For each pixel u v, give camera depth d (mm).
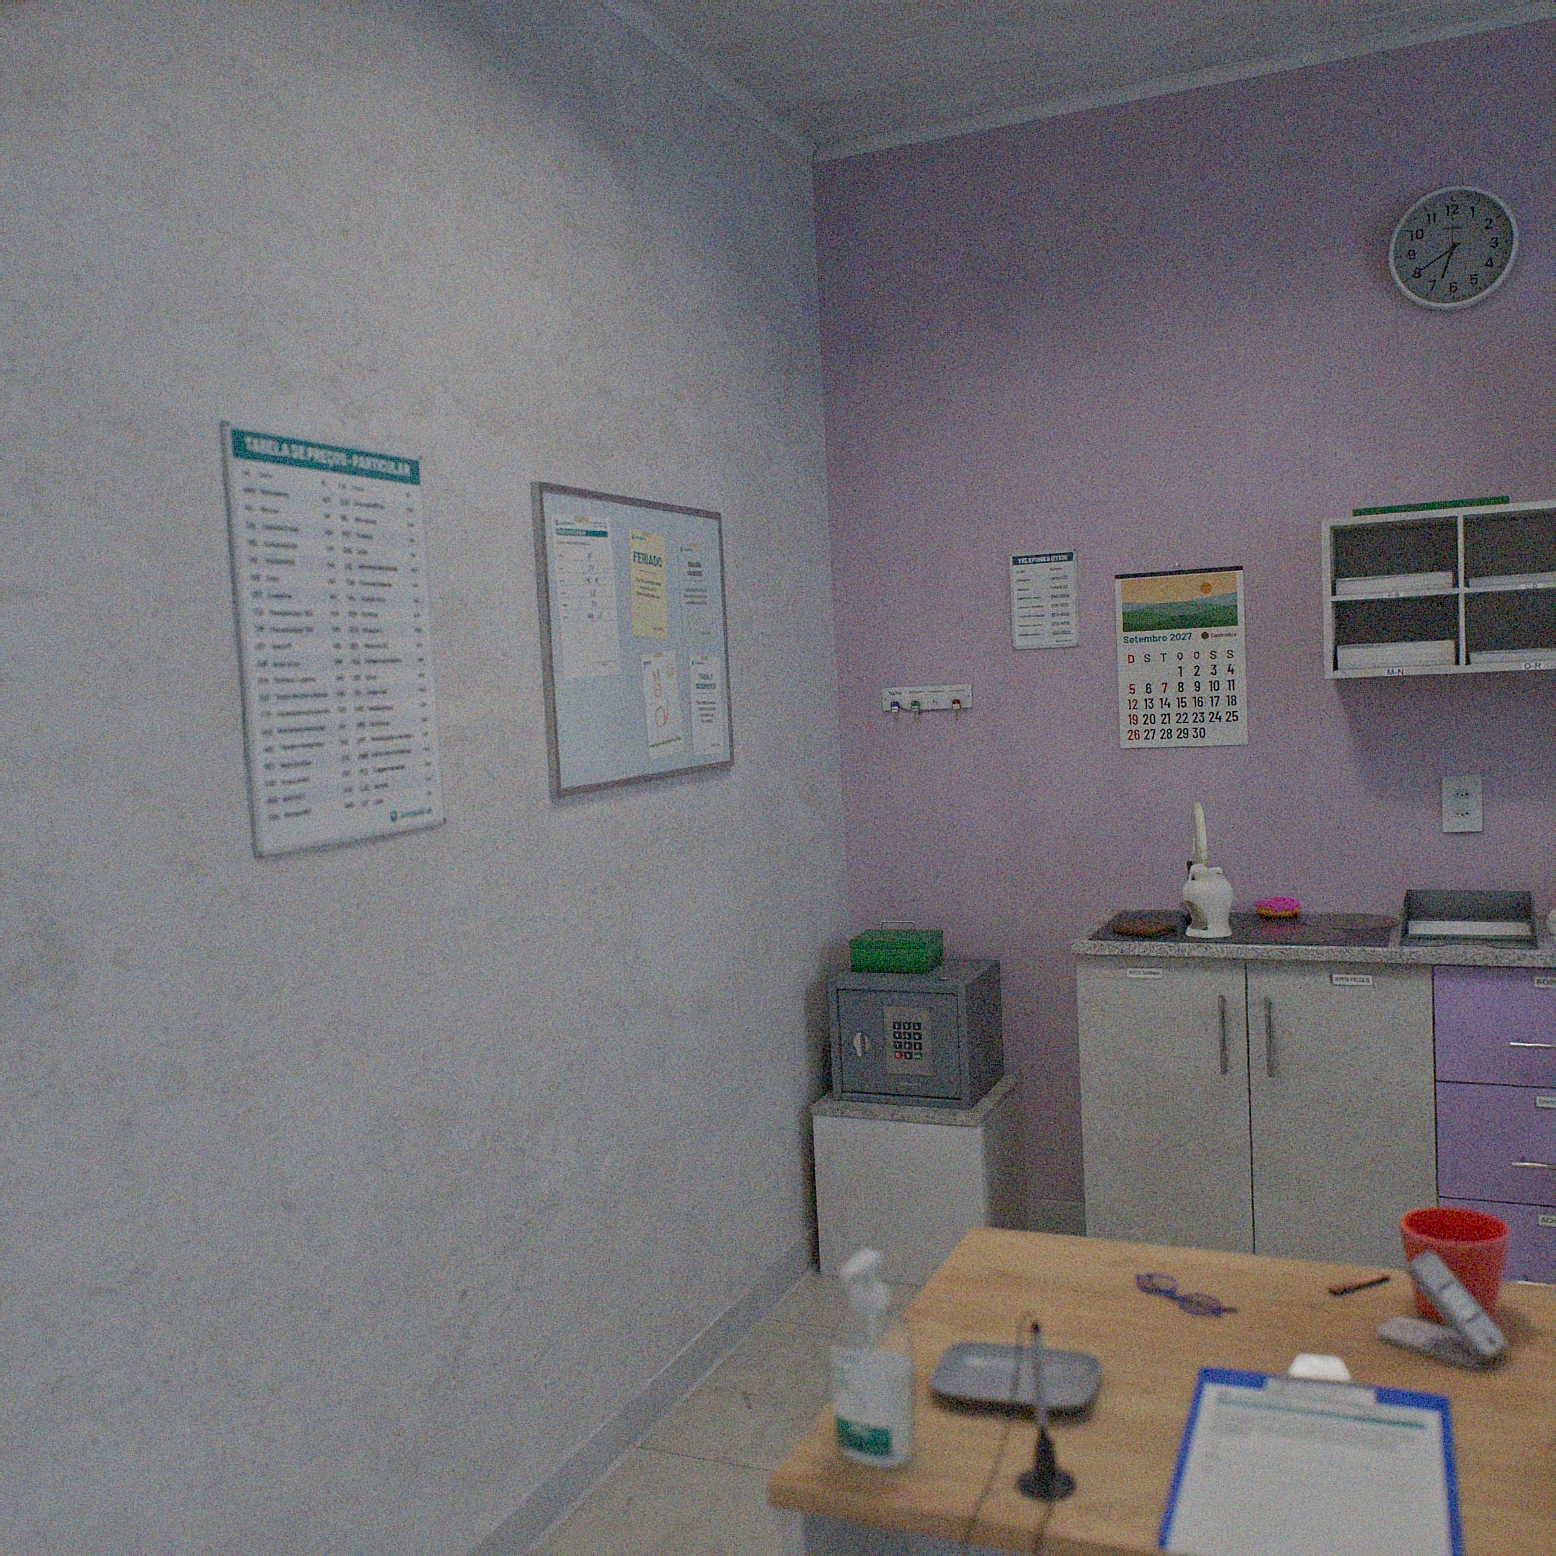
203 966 1962
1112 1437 1416
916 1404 1497
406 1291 2329
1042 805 3822
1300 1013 3203
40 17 1762
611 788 2924
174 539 1930
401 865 2335
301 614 2129
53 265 1771
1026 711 3817
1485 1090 3074
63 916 1766
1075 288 3680
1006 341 3757
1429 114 3348
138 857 1868
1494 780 3411
